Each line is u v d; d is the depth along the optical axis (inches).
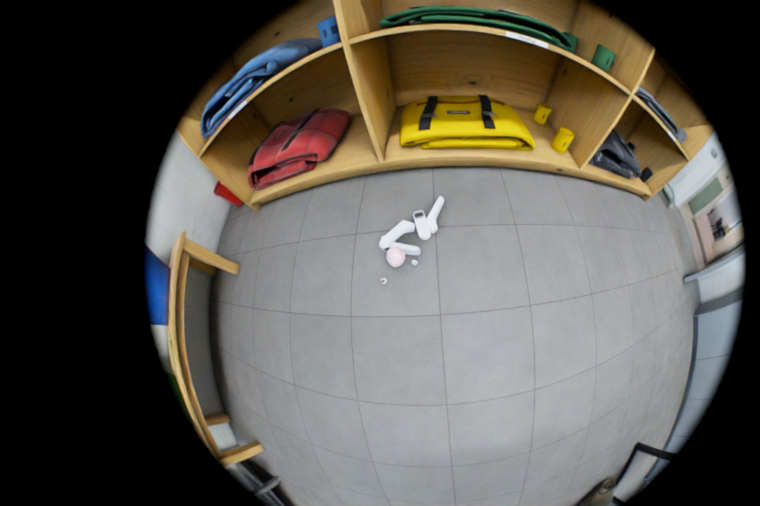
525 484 12.53
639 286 22.90
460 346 20.88
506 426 17.30
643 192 26.83
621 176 26.59
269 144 19.63
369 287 22.87
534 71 20.77
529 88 25.40
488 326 21.61
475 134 23.16
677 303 21.06
